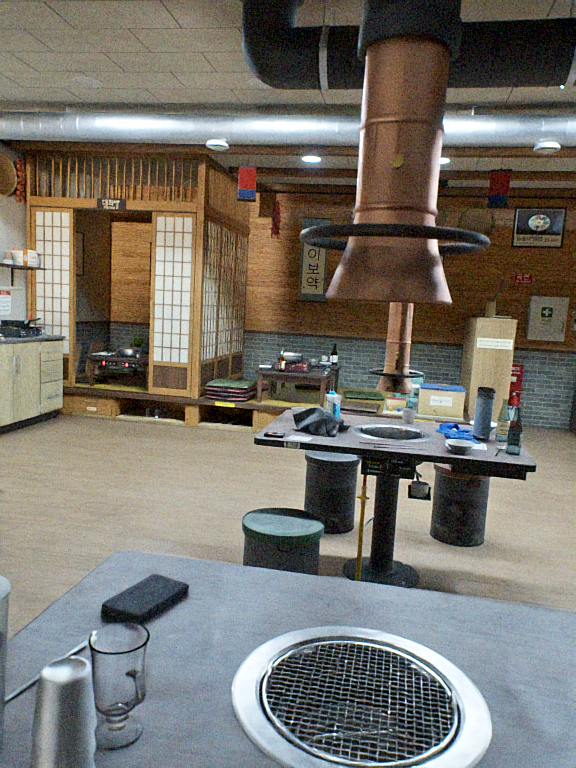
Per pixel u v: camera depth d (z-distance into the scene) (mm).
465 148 5245
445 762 843
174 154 6022
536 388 7467
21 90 4507
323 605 1254
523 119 4133
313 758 834
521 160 5655
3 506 3781
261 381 6217
